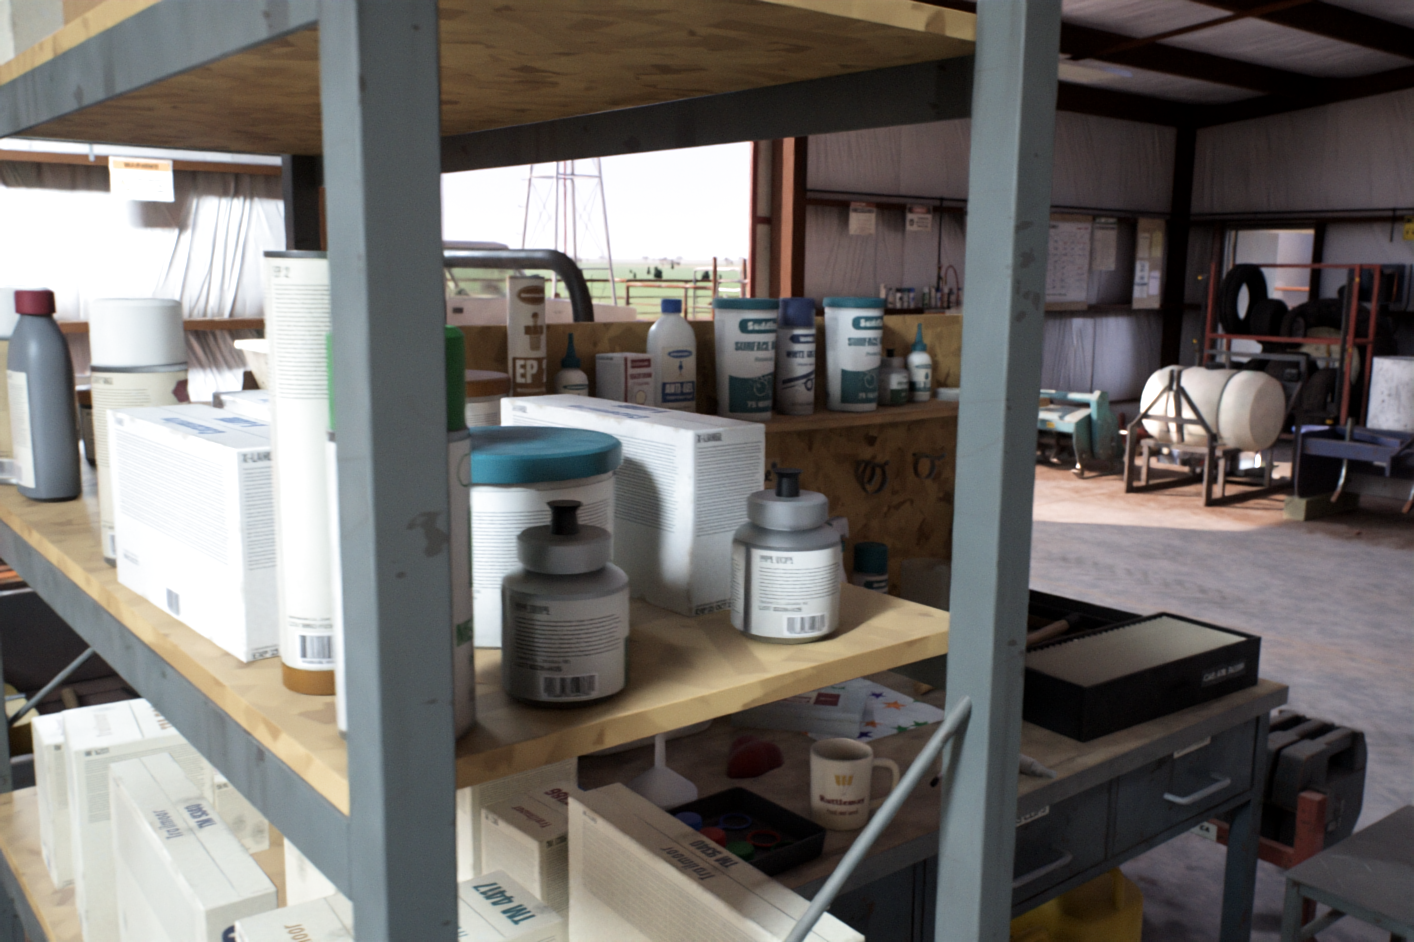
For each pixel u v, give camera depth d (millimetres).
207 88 986
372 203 483
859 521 2392
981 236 750
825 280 11847
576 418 899
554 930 947
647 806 998
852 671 749
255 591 714
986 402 759
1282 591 6360
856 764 1565
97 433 924
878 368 2199
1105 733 1918
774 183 11349
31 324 1162
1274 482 9331
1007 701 792
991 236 744
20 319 1168
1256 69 13096
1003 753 797
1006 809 807
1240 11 9859
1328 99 13798
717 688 684
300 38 758
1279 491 9272
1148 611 5953
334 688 664
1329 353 11960
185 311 8243
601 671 648
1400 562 7035
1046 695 1936
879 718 1976
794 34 724
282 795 617
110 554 934
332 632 660
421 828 535
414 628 519
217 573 735
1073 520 8098
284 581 661
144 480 823
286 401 641
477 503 725
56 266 7704
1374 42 11459
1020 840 1753
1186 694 2037
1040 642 2099
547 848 1040
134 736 1131
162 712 780
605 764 1785
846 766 1563
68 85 814
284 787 613
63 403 1168
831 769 1567
